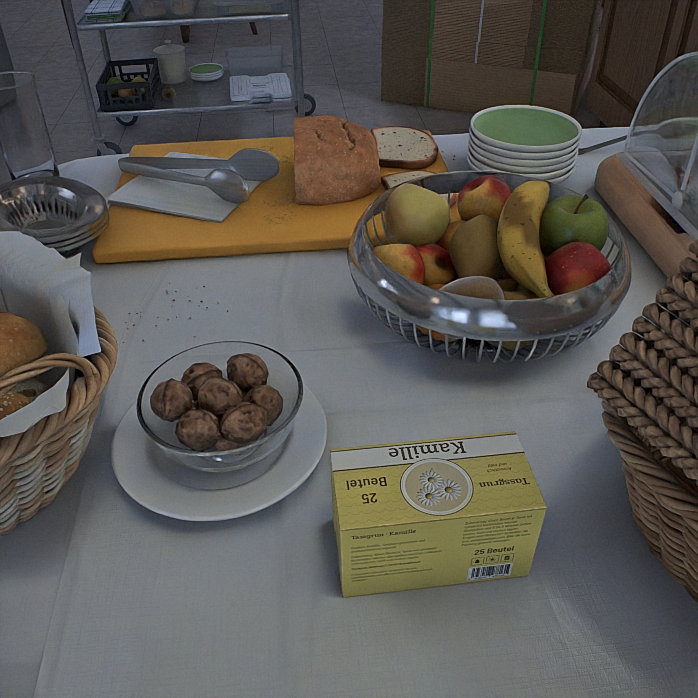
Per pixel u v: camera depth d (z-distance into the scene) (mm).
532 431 579
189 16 2505
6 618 454
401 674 422
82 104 3332
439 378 632
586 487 532
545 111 960
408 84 3190
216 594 466
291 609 456
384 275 599
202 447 504
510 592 464
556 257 605
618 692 410
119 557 490
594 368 639
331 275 766
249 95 2656
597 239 636
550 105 3003
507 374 635
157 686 418
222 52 3944
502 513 423
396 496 433
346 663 428
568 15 2772
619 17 2583
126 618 453
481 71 3022
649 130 1005
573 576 473
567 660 427
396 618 451
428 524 421
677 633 439
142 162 931
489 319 559
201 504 503
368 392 619
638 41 2460
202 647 437
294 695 412
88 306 509
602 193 878
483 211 710
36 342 529
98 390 414
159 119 3155
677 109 2250
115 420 596
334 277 762
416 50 3086
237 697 412
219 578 476
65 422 392
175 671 425
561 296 561
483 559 453
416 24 3018
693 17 2112
